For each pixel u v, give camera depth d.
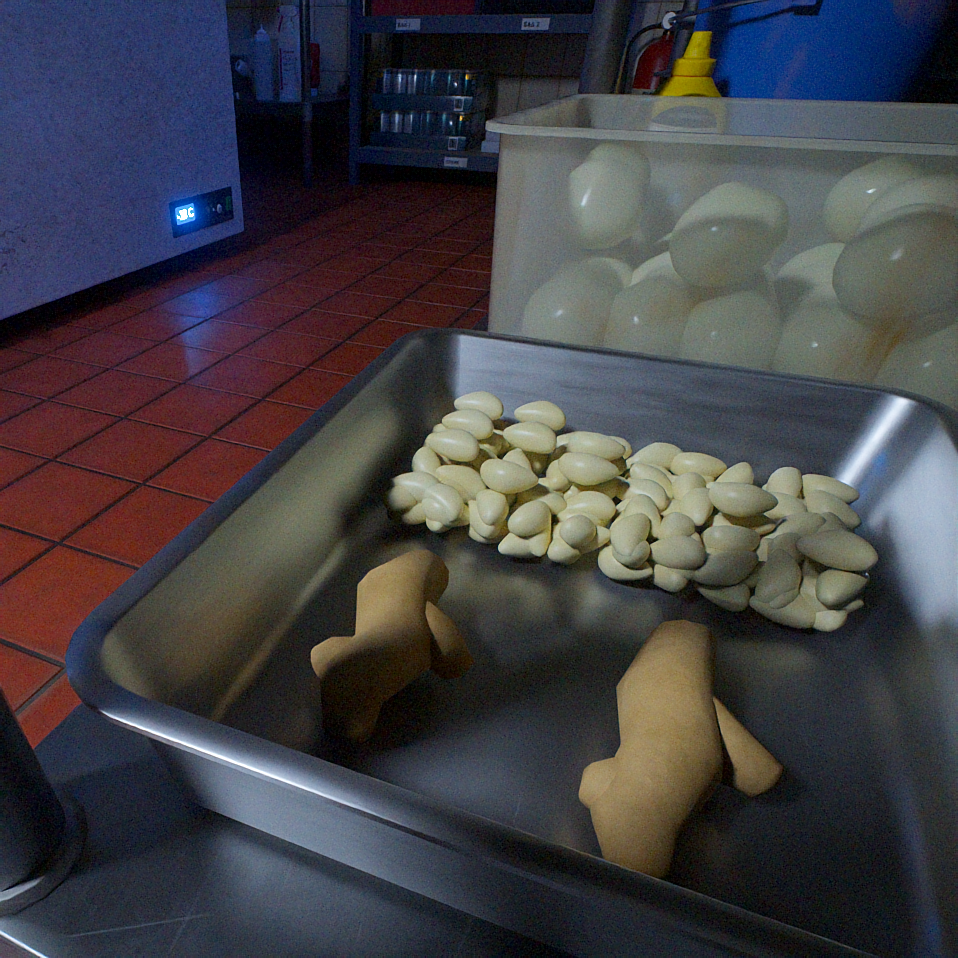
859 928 0.189
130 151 1.405
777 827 0.213
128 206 1.444
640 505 0.302
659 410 0.354
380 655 0.230
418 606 0.249
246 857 0.206
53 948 0.186
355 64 2.461
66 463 0.948
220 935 0.188
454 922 0.191
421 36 2.681
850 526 0.304
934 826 0.202
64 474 0.921
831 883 0.199
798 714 0.249
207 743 0.156
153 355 1.264
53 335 1.348
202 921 0.191
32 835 0.189
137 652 0.200
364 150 2.620
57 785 0.226
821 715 0.249
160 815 0.217
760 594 0.272
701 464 0.335
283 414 1.069
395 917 0.192
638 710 0.214
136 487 0.898
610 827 0.192
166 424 1.040
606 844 0.193
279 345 1.306
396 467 0.375
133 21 1.316
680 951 0.150
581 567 0.318
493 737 0.241
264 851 0.208
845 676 0.264
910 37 0.640
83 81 1.258
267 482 0.251
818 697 0.255
